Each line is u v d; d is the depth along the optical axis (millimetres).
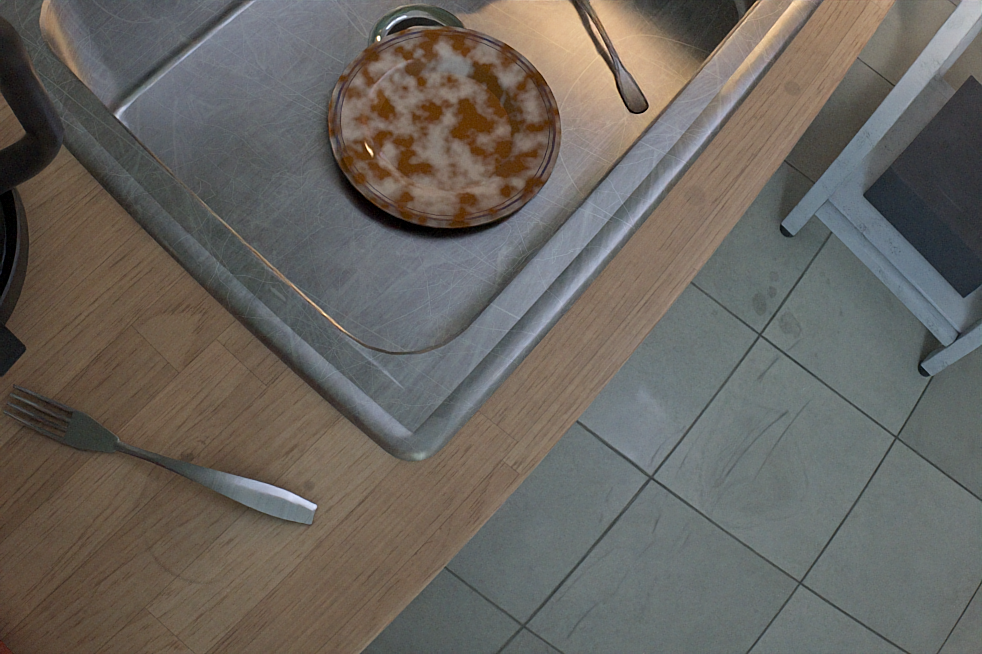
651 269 638
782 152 698
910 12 2001
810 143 1793
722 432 1486
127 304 575
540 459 563
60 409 532
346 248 797
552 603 1310
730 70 726
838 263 1670
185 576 492
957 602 1350
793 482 1451
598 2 961
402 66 879
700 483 1437
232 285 589
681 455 1458
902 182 1481
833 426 1509
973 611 1341
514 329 601
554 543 1362
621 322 616
